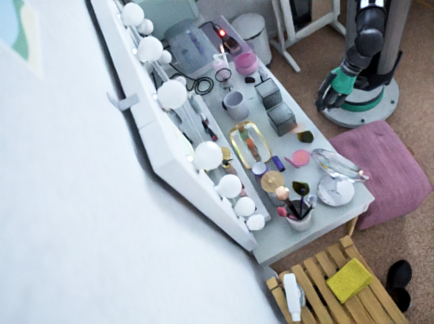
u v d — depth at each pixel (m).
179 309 0.312
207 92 1.375
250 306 0.639
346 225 1.223
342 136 1.426
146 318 0.246
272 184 0.922
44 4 0.440
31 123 0.243
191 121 1.226
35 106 0.263
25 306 0.151
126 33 0.698
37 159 0.225
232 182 0.637
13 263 0.158
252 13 2.120
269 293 1.032
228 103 1.246
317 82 2.146
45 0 0.455
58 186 0.232
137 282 0.264
